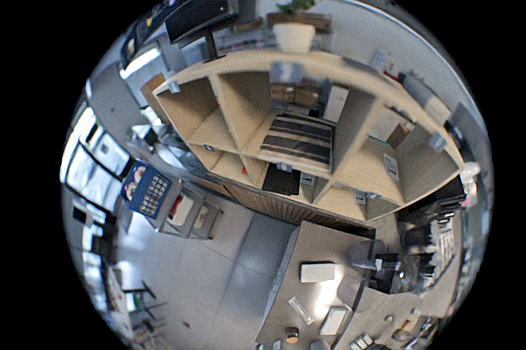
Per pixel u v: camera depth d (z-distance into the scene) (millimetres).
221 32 1051
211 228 1322
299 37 130
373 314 336
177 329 698
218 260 1296
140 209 514
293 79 158
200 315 928
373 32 554
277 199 682
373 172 367
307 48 161
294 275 502
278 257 1317
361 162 385
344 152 284
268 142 421
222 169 724
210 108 529
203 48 1403
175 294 1017
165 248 1310
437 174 166
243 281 1195
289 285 482
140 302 509
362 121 190
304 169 382
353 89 265
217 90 213
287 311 421
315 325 372
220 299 1076
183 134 439
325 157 389
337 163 331
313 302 436
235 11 78
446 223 300
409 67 686
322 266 483
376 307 354
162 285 1040
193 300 1023
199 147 566
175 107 340
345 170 372
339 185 614
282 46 159
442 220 307
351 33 815
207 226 1331
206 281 1168
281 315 412
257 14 103
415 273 270
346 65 126
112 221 1264
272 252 1343
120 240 1221
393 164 381
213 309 1000
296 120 473
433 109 87
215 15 74
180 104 356
